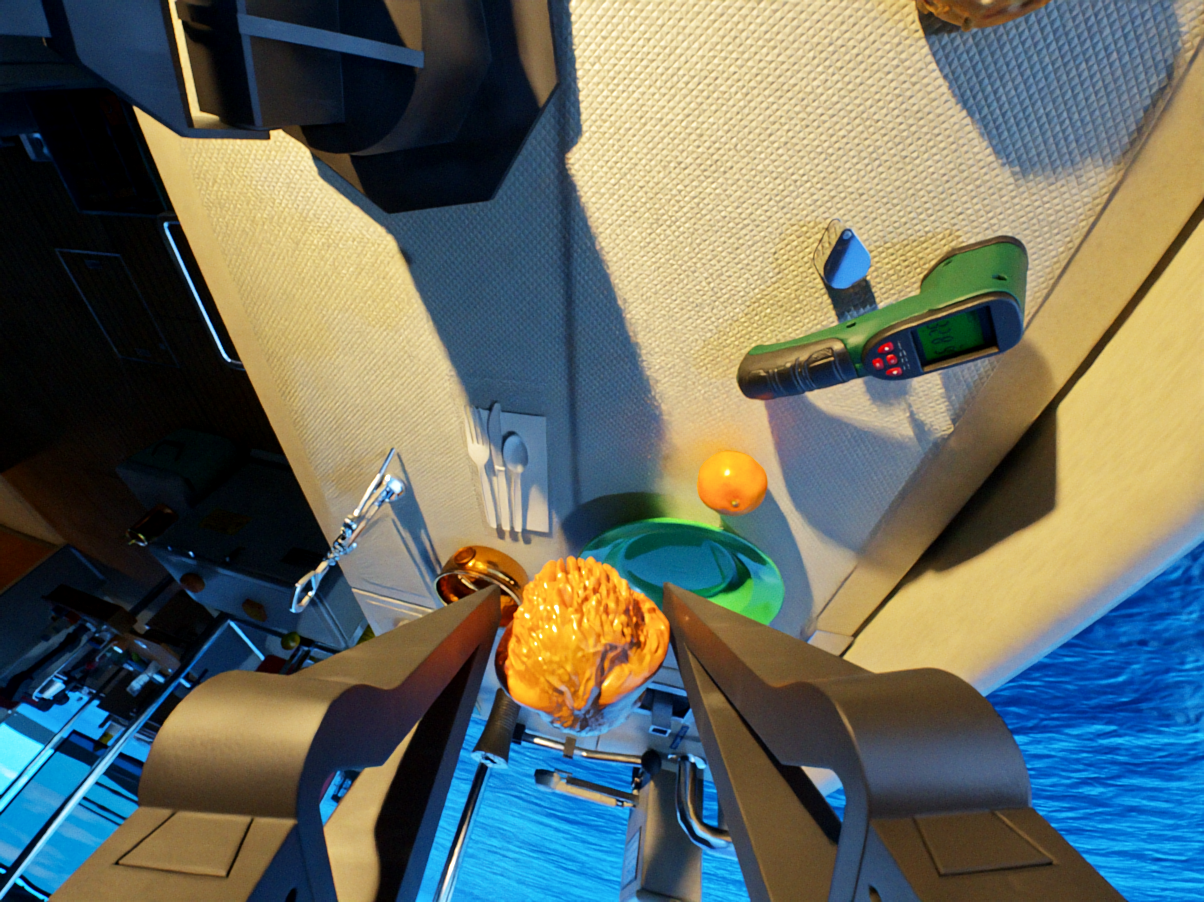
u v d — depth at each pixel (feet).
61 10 0.399
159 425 7.383
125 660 8.433
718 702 0.294
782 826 0.231
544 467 1.496
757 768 0.257
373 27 0.638
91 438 8.260
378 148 0.781
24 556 12.392
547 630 0.305
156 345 6.160
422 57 0.650
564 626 0.303
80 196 4.042
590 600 0.314
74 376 7.121
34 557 12.401
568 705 0.298
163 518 6.485
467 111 0.886
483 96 0.864
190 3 0.504
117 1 0.426
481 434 1.464
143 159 3.586
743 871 0.233
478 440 1.487
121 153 4.304
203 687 0.169
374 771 0.258
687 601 0.338
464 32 0.723
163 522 6.481
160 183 3.746
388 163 0.983
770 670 0.226
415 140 0.809
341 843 0.225
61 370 7.110
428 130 0.803
